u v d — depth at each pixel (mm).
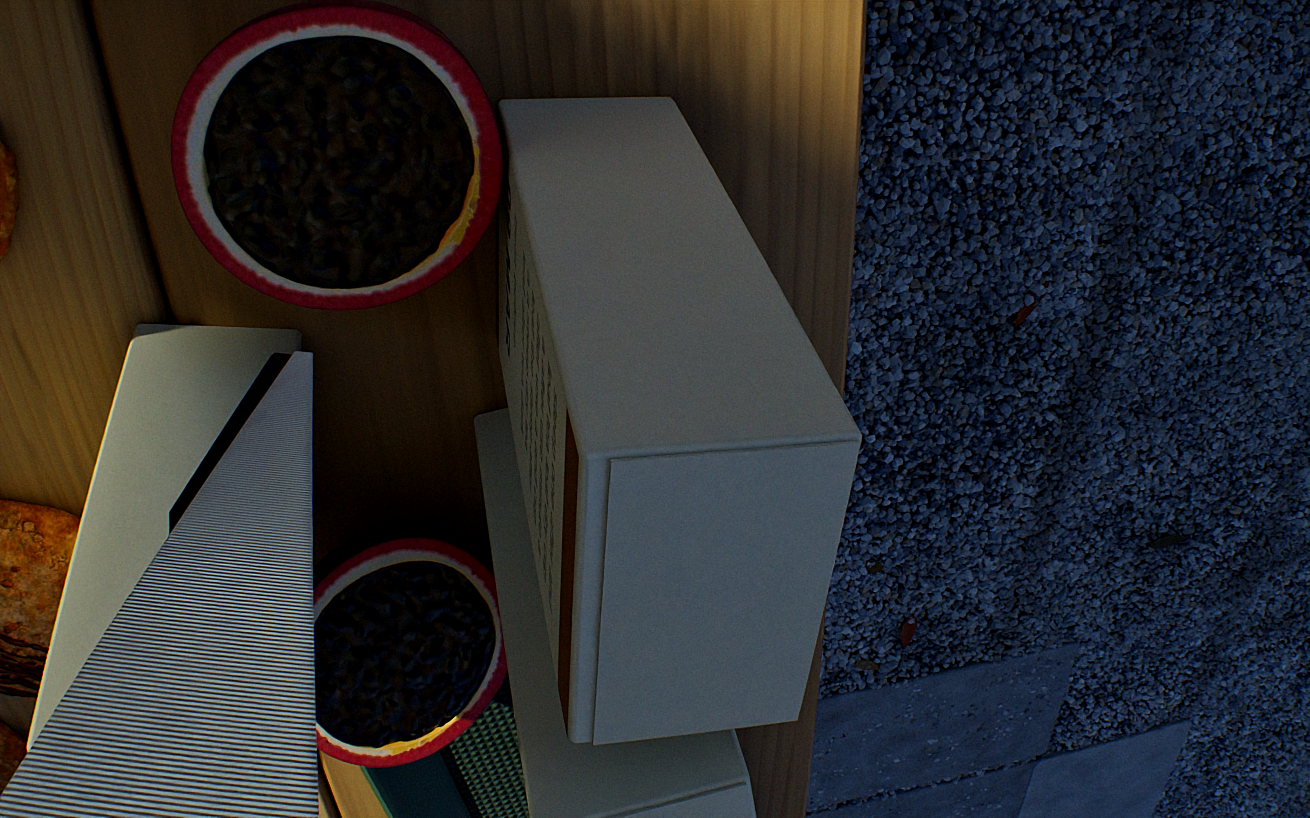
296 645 53
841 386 323
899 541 1622
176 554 60
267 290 238
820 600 179
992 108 1291
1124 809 2201
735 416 165
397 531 302
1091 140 1324
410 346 289
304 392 89
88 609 194
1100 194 1362
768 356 178
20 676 306
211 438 239
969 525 1634
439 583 304
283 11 210
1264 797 2336
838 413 167
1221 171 1383
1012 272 1399
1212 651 1984
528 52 253
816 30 263
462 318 287
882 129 1281
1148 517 1708
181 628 52
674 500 162
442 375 295
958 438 1537
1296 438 1692
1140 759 2101
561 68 257
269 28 209
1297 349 1580
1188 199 1398
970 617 1748
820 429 163
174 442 236
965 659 1814
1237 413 1629
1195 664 1965
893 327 1415
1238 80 1313
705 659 182
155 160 250
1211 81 1305
